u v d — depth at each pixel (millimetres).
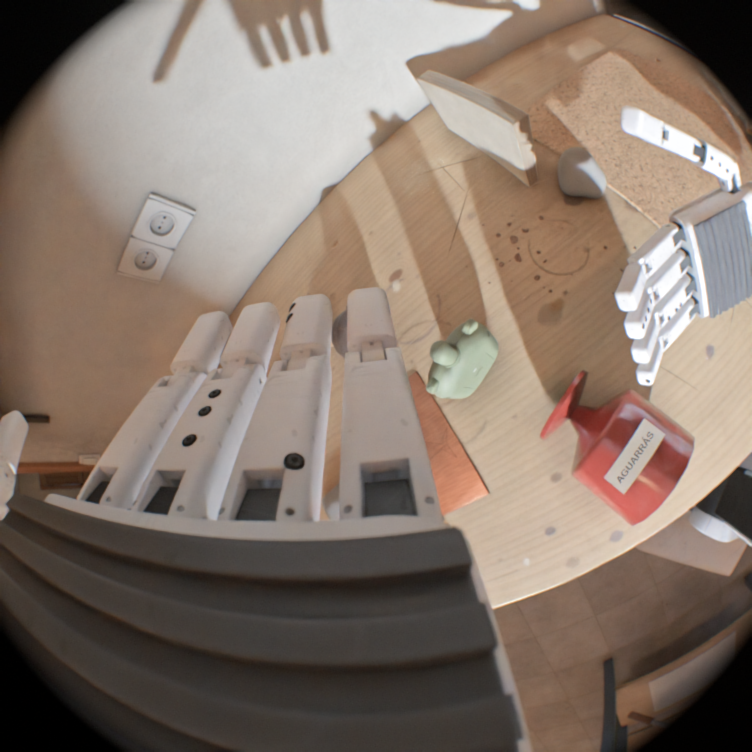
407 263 355
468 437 302
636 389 213
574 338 249
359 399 58
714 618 385
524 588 248
